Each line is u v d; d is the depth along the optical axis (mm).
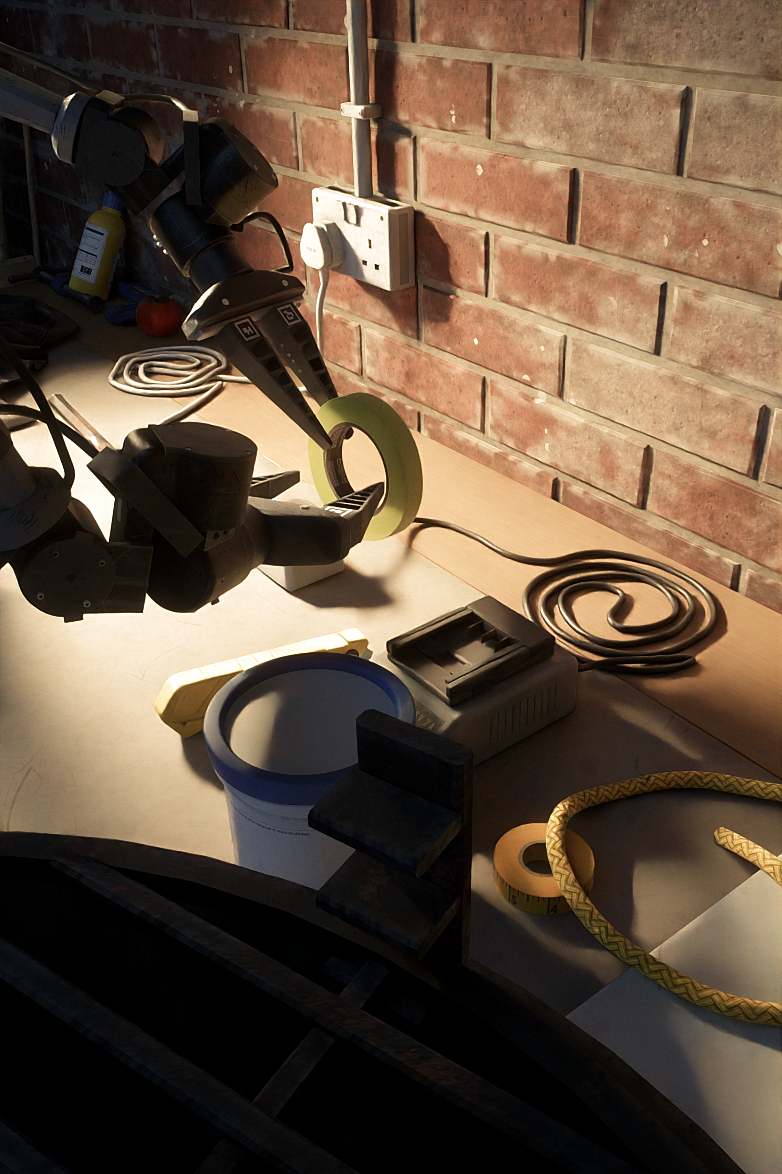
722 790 738
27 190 2026
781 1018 562
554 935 643
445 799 184
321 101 1203
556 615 932
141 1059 182
